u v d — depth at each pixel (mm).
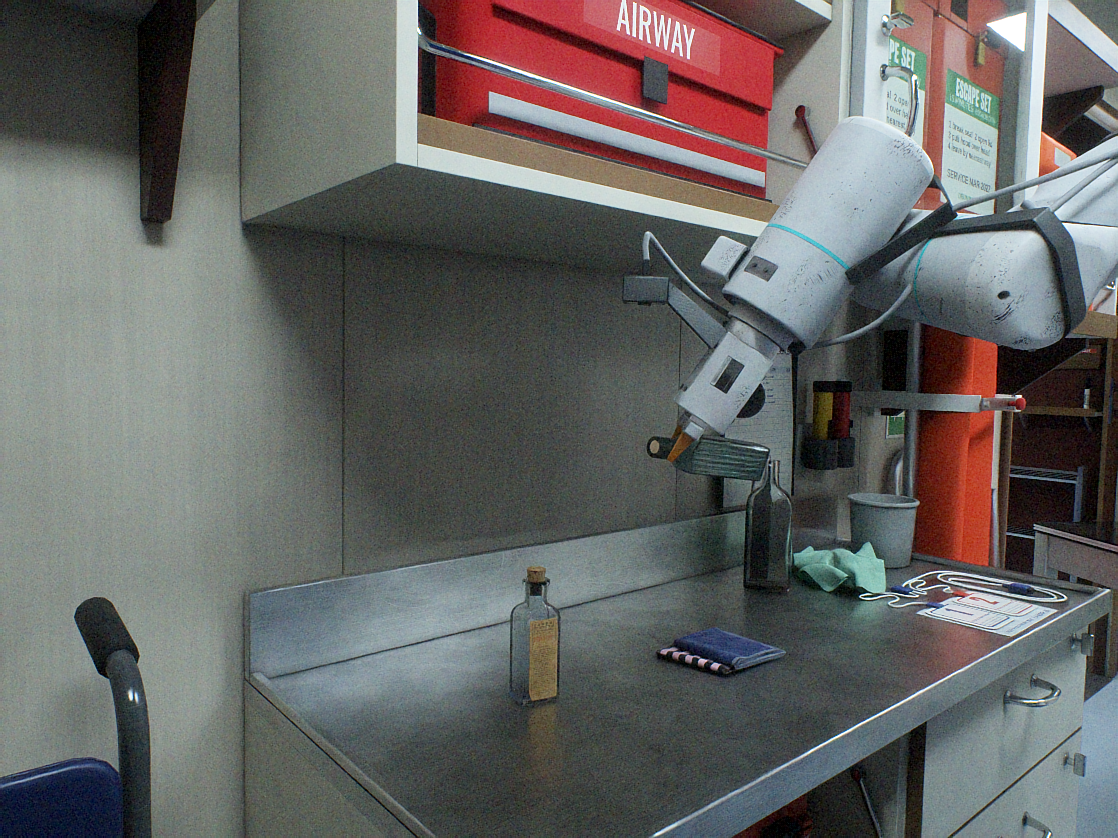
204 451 837
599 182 732
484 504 1078
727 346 701
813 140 976
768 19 962
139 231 785
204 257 826
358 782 660
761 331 701
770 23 973
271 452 884
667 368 1301
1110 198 613
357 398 947
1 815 520
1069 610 1147
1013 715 1096
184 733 841
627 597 1212
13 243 719
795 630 1071
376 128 603
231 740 874
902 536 1418
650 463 1288
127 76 770
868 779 954
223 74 827
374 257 950
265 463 880
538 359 1124
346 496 945
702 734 759
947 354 1488
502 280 1075
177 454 820
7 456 726
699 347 1350
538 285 1116
